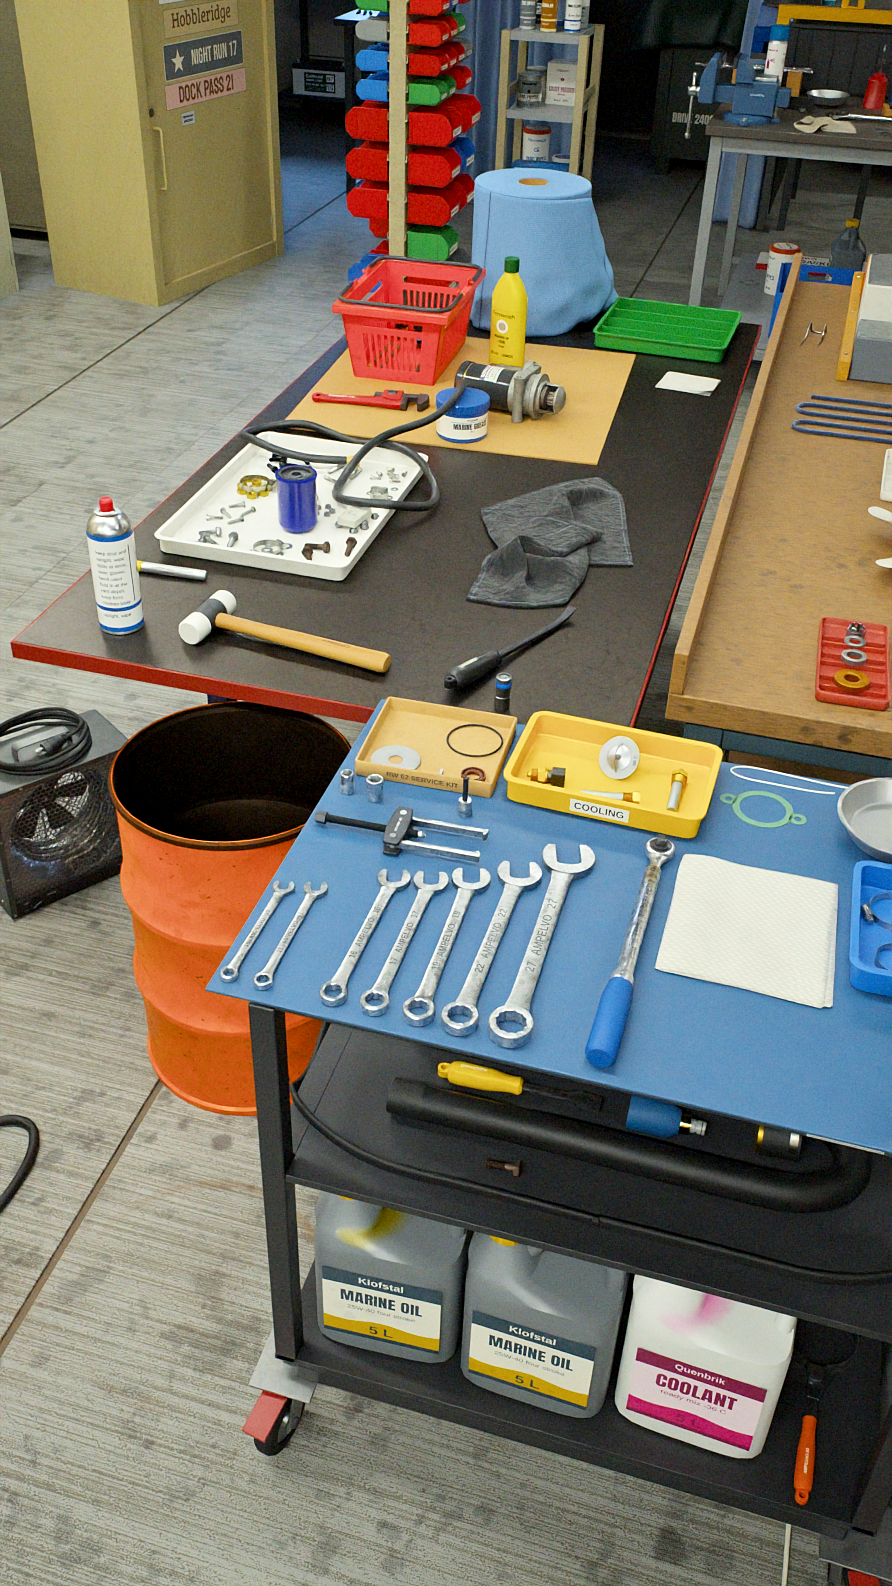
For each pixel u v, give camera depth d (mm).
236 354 5286
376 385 2834
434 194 5176
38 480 4309
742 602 1926
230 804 2372
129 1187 2180
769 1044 1318
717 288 6150
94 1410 1886
